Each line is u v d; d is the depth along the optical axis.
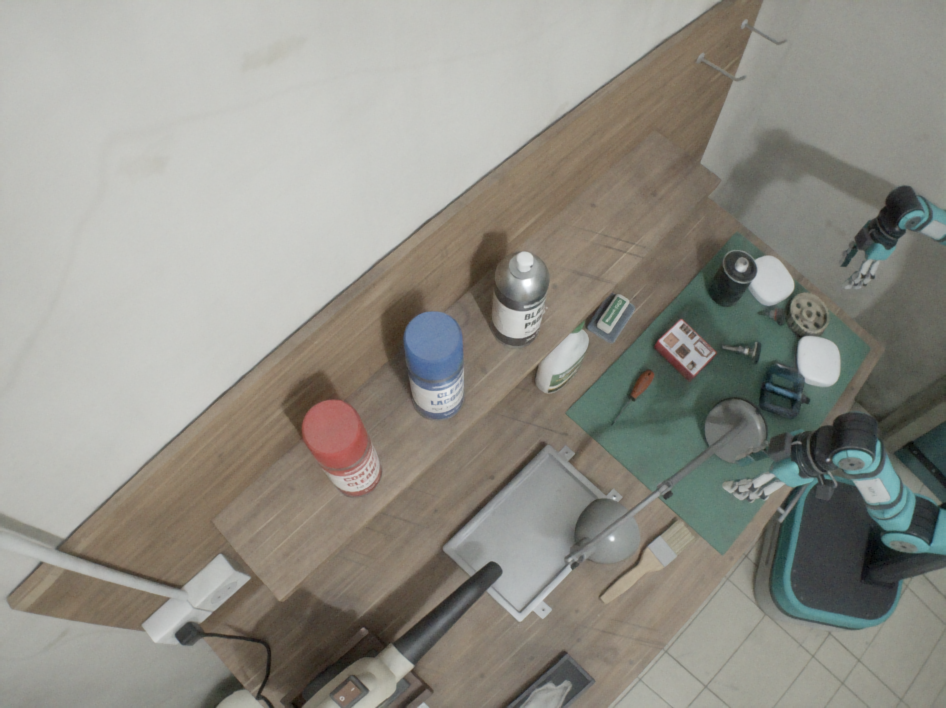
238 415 0.756
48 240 0.417
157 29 0.373
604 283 1.026
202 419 0.719
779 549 1.909
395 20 0.534
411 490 1.343
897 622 1.952
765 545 2.037
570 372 1.365
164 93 0.415
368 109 0.595
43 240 0.413
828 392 1.413
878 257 1.215
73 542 0.659
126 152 0.424
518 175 0.876
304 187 0.606
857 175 1.679
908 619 1.953
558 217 1.073
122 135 0.411
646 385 1.401
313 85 0.521
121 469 0.674
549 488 1.339
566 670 1.181
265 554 0.866
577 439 1.383
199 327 0.626
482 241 0.937
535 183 0.934
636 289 1.520
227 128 0.484
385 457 0.921
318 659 1.206
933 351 1.832
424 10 0.550
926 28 1.208
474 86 0.693
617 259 1.043
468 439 1.385
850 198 1.754
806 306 1.486
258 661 1.201
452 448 1.377
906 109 1.407
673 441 1.375
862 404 2.274
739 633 1.977
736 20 1.075
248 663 1.198
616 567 1.278
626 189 1.096
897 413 2.121
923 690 1.838
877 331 1.994
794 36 1.534
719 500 1.323
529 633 1.229
